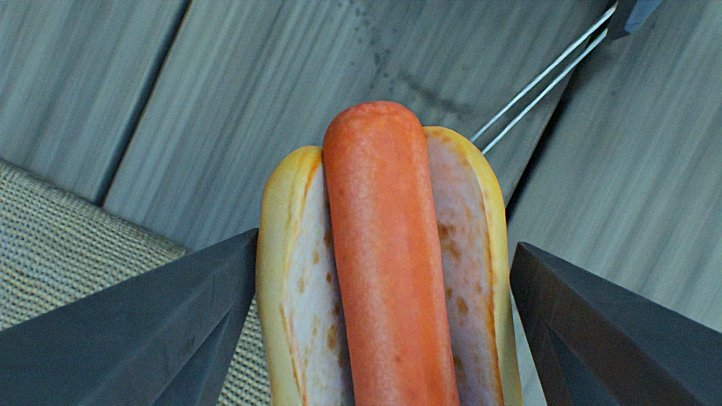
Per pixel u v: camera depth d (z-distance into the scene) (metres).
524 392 0.217
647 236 0.211
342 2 0.214
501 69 0.212
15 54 0.225
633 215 0.211
